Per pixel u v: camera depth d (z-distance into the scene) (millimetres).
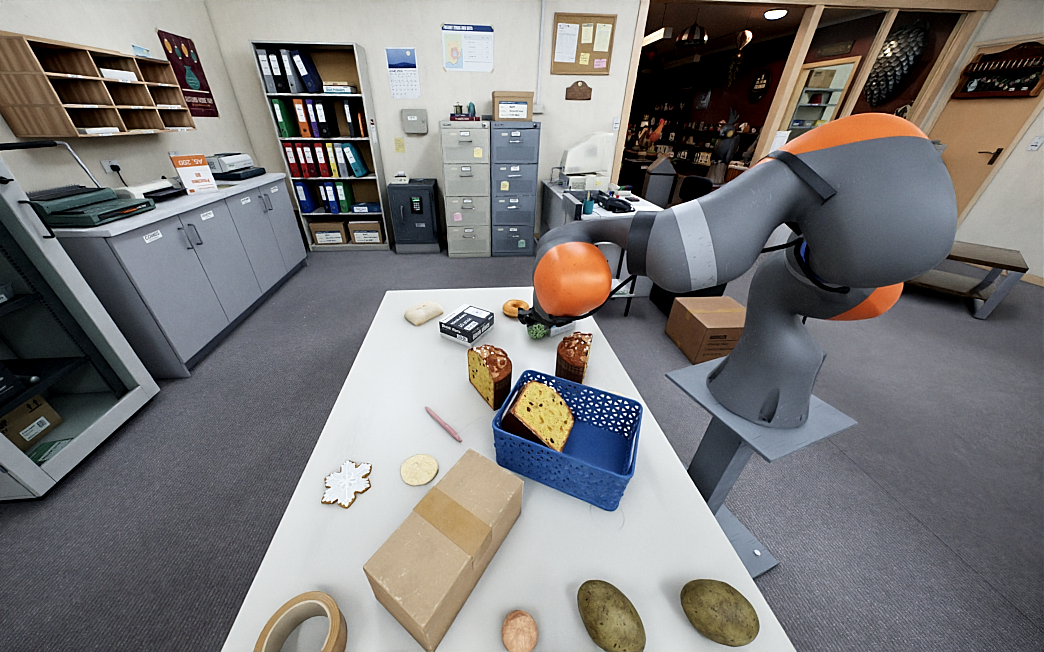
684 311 2267
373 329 1166
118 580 1160
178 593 1130
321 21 3153
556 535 600
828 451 1632
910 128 398
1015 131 3409
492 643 477
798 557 1238
